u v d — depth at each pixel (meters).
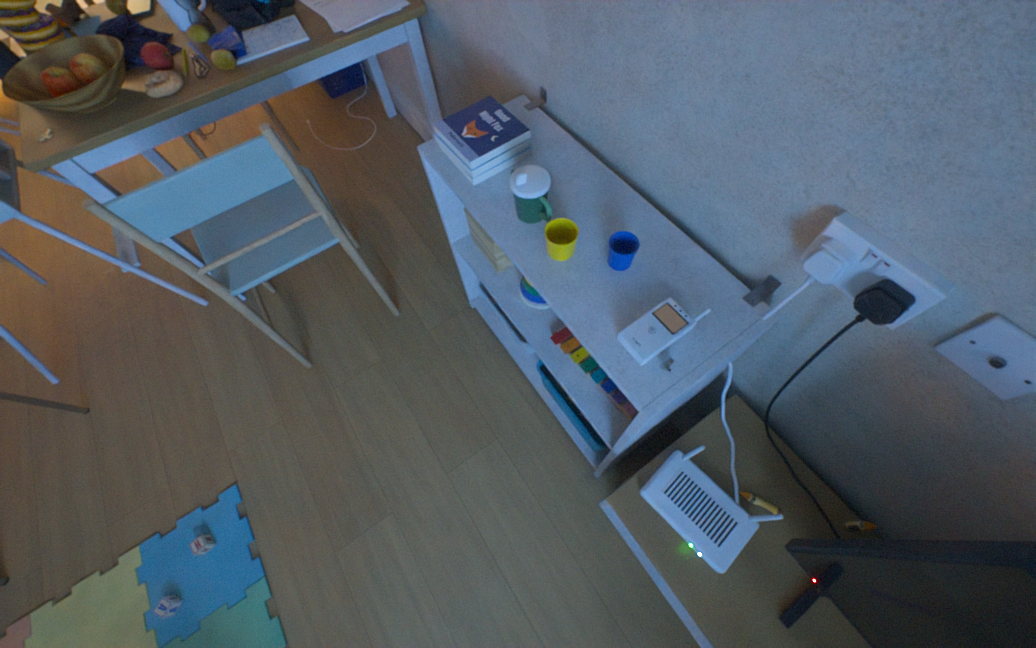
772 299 0.723
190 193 0.866
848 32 0.437
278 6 1.236
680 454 0.837
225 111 1.174
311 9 1.262
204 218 0.928
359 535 1.234
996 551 0.392
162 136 1.132
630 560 1.166
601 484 1.263
